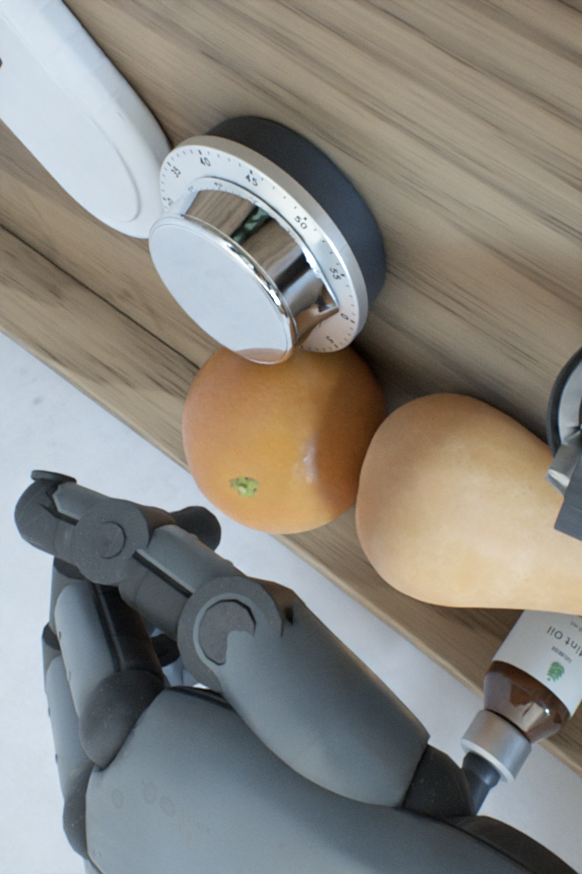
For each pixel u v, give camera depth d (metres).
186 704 0.172
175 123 0.296
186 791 0.162
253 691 0.169
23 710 0.385
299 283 0.256
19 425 0.442
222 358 0.314
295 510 0.308
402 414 0.281
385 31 0.210
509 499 0.260
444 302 0.272
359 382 0.308
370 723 0.164
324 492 0.305
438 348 0.293
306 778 0.160
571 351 0.251
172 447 0.426
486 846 0.153
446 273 0.261
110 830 0.172
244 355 0.293
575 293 0.233
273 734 0.164
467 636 0.392
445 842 0.152
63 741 0.200
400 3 0.202
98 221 0.395
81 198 0.348
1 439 0.438
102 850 0.175
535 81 0.194
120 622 0.195
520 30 0.187
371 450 0.280
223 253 0.250
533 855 0.155
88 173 0.328
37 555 0.414
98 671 0.183
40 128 0.327
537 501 0.262
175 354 0.449
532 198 0.218
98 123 0.300
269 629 0.174
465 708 0.391
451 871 0.149
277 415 0.296
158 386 0.440
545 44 0.186
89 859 0.181
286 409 0.296
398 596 0.399
